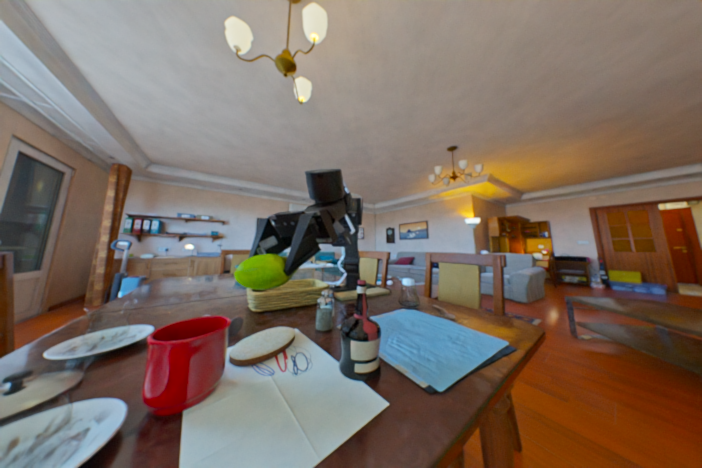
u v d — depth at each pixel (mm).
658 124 1992
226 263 3835
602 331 1428
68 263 2355
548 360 1259
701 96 1625
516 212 5019
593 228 3953
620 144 2376
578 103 1711
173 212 3456
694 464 654
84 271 2661
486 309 2280
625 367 1189
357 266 716
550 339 1551
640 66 1361
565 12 1053
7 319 657
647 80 1474
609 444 720
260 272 207
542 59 1315
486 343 340
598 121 1951
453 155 2683
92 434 168
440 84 1521
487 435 411
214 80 1496
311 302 568
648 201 3471
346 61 1337
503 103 1716
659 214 3381
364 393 225
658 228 3376
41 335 1569
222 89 1581
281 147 2495
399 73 1427
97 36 1187
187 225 3549
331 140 2325
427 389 231
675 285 3204
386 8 1040
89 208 2617
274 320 450
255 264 212
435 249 4544
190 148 2534
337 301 611
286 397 219
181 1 1015
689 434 761
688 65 1352
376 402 212
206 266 3270
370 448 164
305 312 506
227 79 1486
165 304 569
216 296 664
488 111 1817
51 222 2094
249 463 152
